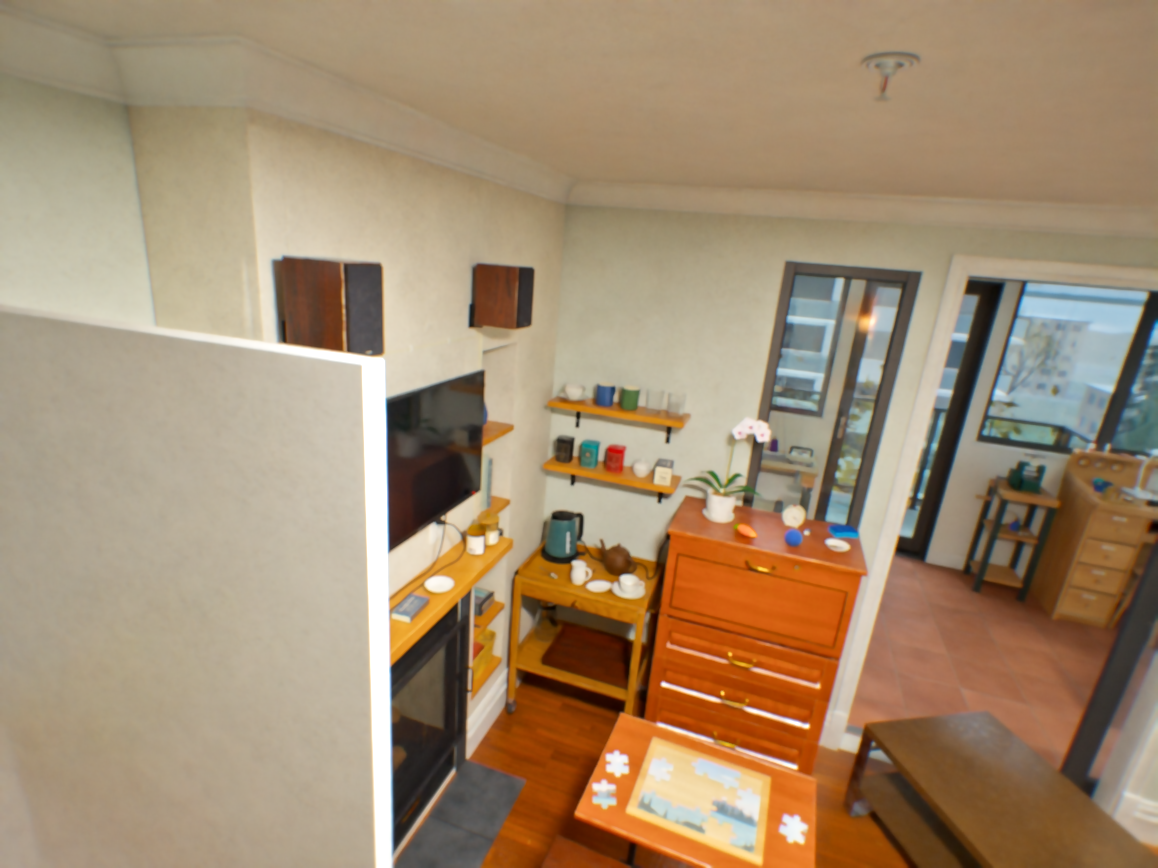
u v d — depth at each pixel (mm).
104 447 771
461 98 1293
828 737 2882
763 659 2450
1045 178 1620
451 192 1794
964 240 2202
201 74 1102
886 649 3716
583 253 2683
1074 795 2176
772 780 1813
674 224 2523
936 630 3966
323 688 770
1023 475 4344
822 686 2391
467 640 2449
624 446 2780
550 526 2853
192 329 1304
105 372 734
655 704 2678
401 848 2251
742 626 2438
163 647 846
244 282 1223
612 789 1734
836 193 2224
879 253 2303
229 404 689
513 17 820
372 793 797
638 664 2642
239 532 740
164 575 803
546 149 1835
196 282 1265
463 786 2528
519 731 2848
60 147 1113
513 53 969
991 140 1263
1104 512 3950
